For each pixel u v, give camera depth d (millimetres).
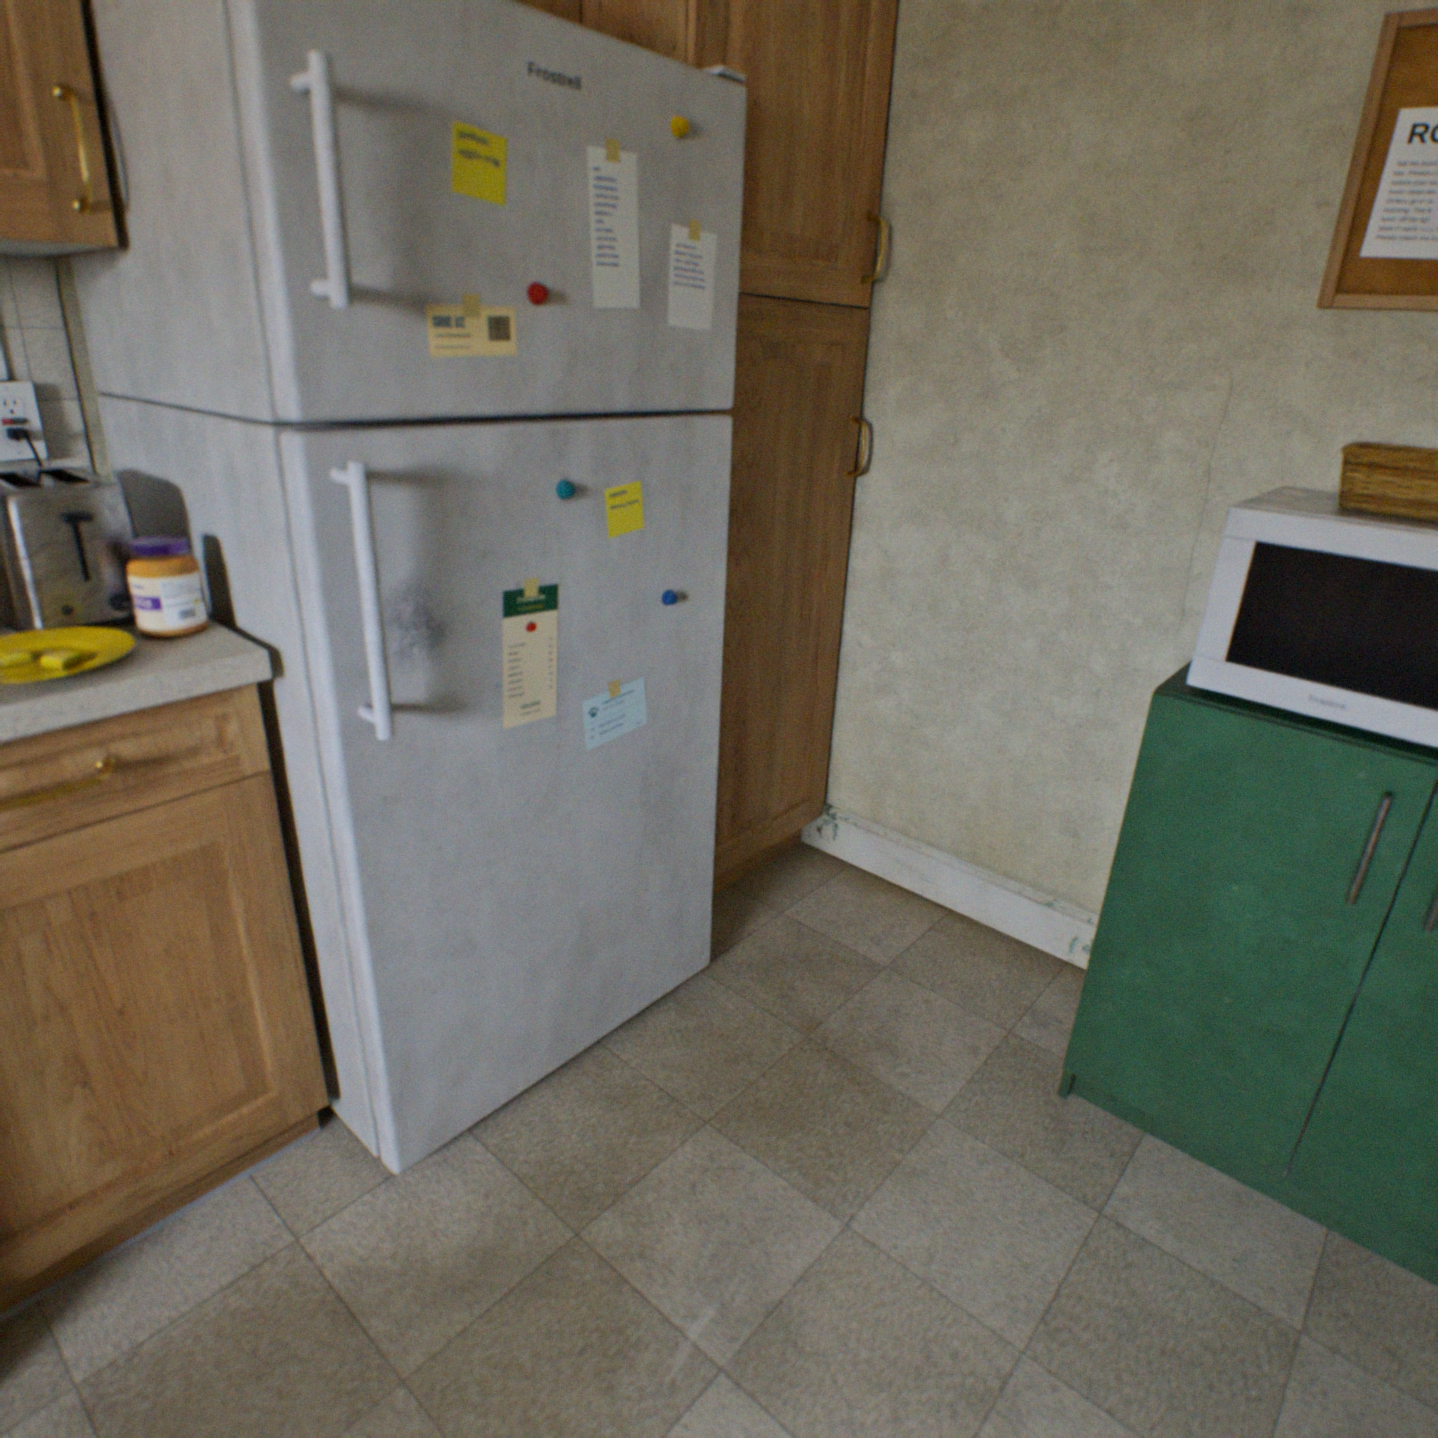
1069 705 1947
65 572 1132
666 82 1233
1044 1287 1340
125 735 1081
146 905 1155
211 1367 1174
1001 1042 1832
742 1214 1438
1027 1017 1906
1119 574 1806
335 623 1089
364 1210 1410
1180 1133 1580
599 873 1593
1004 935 2177
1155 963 1484
